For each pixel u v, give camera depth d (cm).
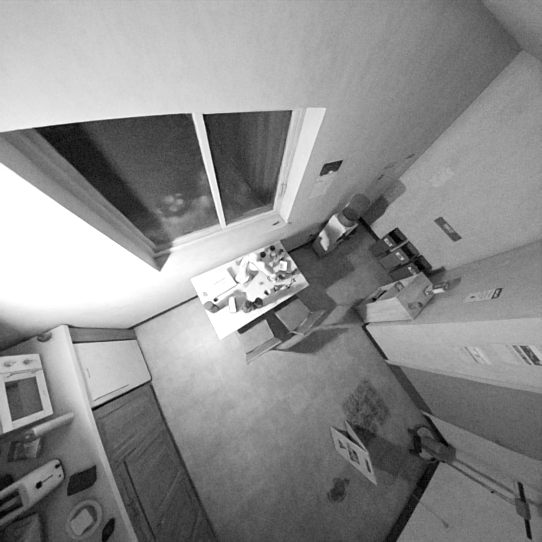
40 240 63.7
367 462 156.3
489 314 126.0
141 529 92.9
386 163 189.0
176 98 52.3
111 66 39.9
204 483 157.1
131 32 37.2
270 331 186.3
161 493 118.0
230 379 198.1
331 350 240.6
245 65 54.4
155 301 168.0
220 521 148.5
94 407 112.7
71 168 64.6
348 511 172.5
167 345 196.5
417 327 178.0
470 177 199.3
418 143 188.9
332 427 202.4
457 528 147.5
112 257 91.9
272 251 198.6
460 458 195.5
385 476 193.4
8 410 76.4
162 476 127.0
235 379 199.3
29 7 27.4
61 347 108.1
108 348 144.2
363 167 166.7
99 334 144.2
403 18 65.9
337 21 56.4
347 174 161.3
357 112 99.5
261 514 157.0
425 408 222.4
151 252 126.1
